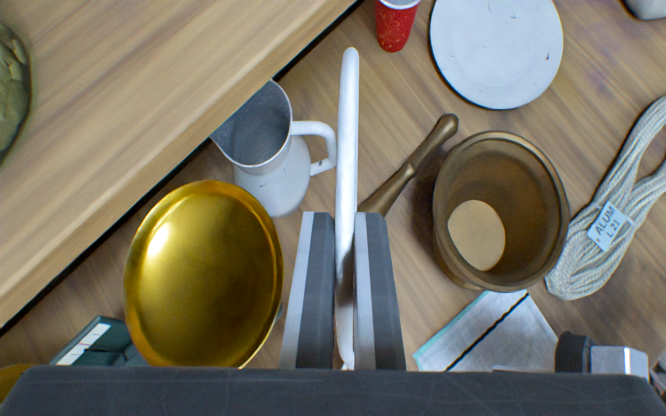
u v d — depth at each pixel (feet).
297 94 2.221
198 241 1.656
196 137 0.836
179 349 1.548
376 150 2.140
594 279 1.912
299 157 1.794
